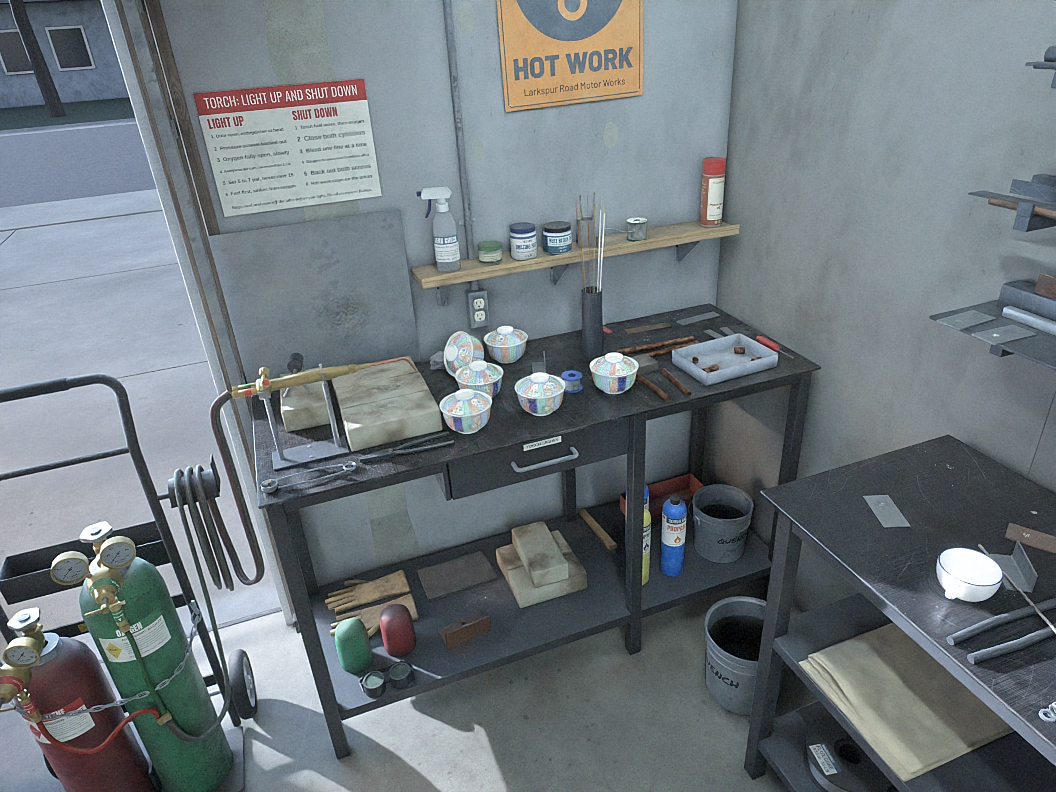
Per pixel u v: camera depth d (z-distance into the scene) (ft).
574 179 6.854
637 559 6.793
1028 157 4.467
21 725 7.043
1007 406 4.966
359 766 6.452
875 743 4.526
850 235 5.987
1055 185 4.203
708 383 6.247
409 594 7.443
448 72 6.042
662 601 7.225
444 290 6.656
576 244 6.995
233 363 6.085
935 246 5.236
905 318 5.632
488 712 6.874
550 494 8.434
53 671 5.313
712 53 6.805
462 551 8.069
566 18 6.174
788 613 5.253
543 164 6.681
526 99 6.348
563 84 6.408
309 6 5.484
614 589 7.411
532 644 6.829
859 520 4.567
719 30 6.732
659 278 7.681
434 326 6.990
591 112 6.631
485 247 6.495
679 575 7.538
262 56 5.516
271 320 6.355
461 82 6.113
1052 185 4.219
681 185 7.293
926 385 5.579
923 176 5.205
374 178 6.181
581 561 7.813
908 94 5.177
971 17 4.618
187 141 5.572
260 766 6.507
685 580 7.468
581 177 6.871
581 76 6.435
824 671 4.988
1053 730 3.219
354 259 6.385
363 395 6.029
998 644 3.653
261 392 5.183
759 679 5.647
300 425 5.965
